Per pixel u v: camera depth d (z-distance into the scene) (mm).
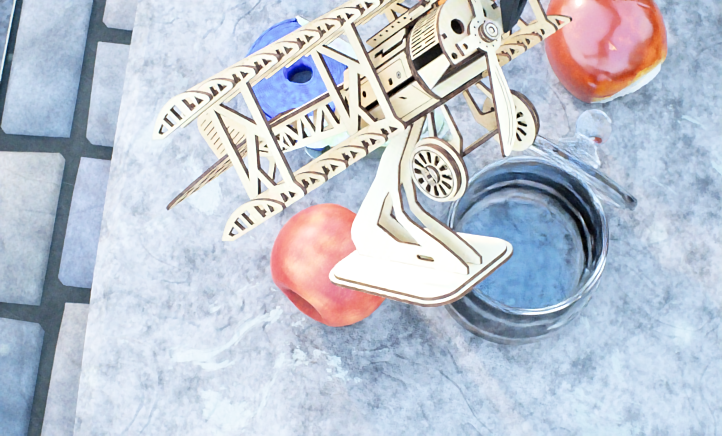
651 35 918
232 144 612
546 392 911
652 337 921
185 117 579
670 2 980
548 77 964
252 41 967
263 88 929
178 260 927
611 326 923
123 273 925
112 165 951
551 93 961
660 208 943
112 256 928
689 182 948
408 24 628
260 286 922
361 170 944
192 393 905
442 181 625
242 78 585
